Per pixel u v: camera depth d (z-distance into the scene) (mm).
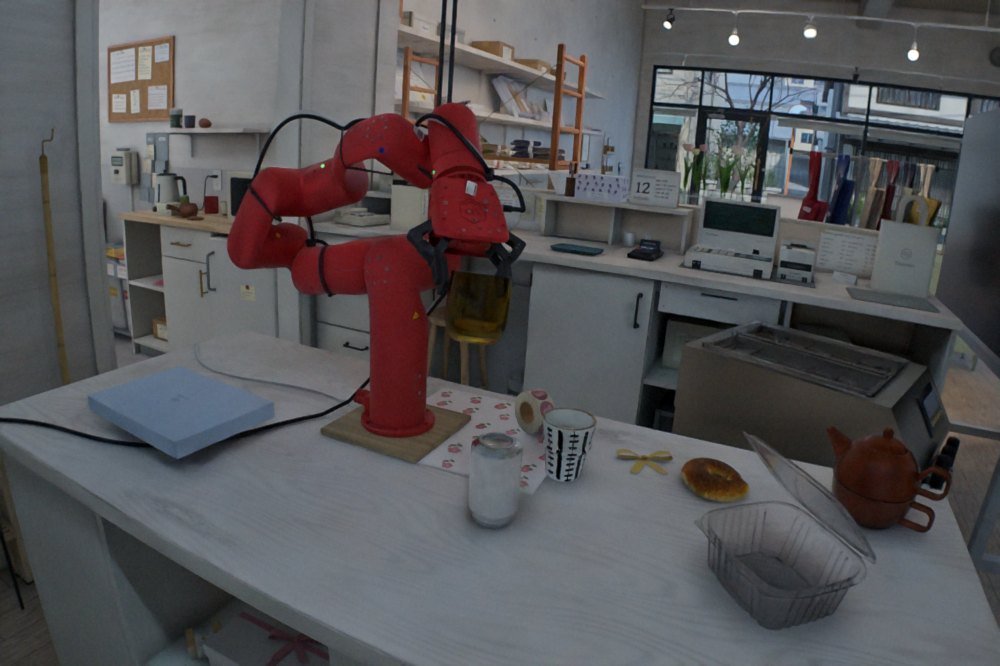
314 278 1045
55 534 945
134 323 3532
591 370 2344
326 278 1029
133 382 997
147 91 3690
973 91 7426
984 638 595
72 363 1811
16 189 1554
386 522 796
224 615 1081
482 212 833
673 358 2396
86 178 1741
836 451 870
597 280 2257
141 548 917
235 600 1125
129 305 3489
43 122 1586
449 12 4393
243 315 2980
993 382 4083
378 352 990
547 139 6490
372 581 679
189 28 3432
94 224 1797
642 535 802
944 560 741
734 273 2175
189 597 1023
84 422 970
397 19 3000
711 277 2091
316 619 612
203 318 3163
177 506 776
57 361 1761
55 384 1764
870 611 650
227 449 941
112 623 925
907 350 2337
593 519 835
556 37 6244
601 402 2355
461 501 859
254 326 2961
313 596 644
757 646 602
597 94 6422
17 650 1375
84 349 1845
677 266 2253
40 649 1392
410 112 4211
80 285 1799
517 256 847
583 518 836
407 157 905
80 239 1772
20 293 1618
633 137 9627
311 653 947
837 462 853
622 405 2321
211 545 707
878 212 2712
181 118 3469
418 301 973
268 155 3353
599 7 7271
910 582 699
